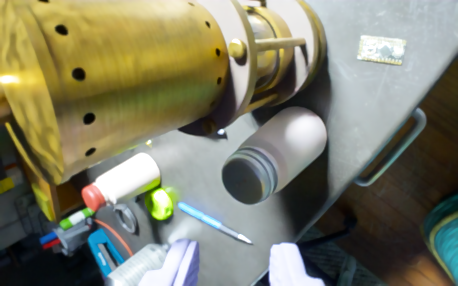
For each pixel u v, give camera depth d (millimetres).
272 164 167
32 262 3252
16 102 67
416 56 175
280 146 178
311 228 1197
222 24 115
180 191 401
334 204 1087
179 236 453
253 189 164
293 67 191
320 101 229
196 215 383
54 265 3355
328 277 1116
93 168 562
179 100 100
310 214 279
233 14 110
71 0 69
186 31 98
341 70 210
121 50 75
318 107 232
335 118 227
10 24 57
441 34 161
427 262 935
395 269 1026
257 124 275
